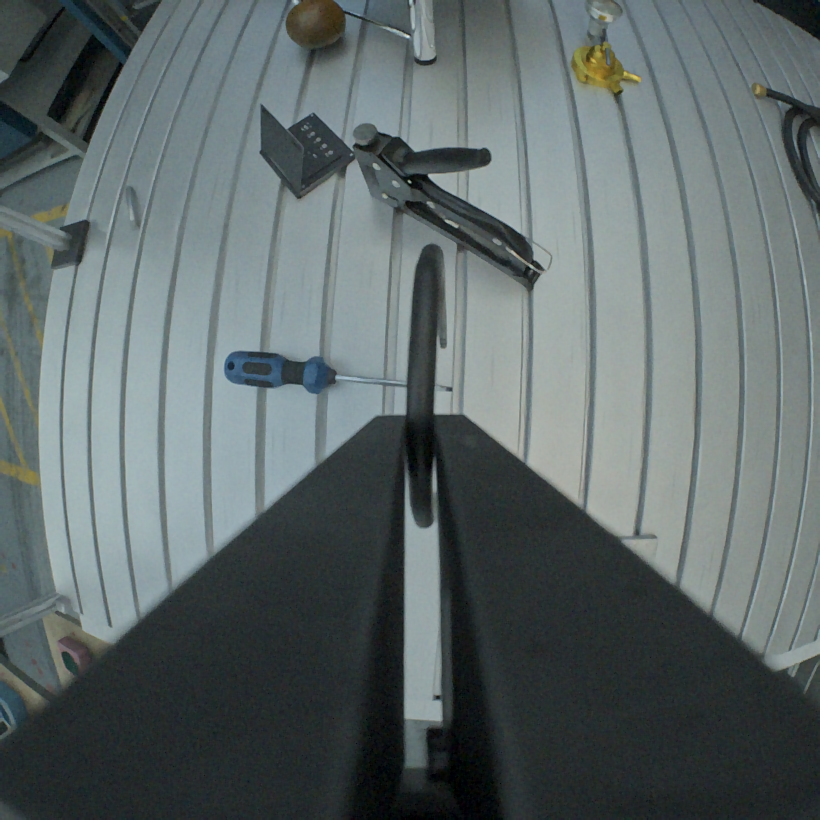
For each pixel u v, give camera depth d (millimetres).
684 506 365
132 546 411
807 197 347
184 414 405
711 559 362
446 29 386
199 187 407
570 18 373
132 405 411
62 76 933
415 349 89
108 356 415
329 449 393
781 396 356
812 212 347
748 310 359
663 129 366
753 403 359
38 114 912
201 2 424
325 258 394
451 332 384
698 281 366
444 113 386
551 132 377
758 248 357
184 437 405
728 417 362
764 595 353
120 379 413
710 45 355
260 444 408
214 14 414
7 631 302
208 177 406
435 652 384
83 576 420
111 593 415
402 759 51
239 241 401
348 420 391
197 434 404
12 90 716
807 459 354
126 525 418
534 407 378
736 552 359
